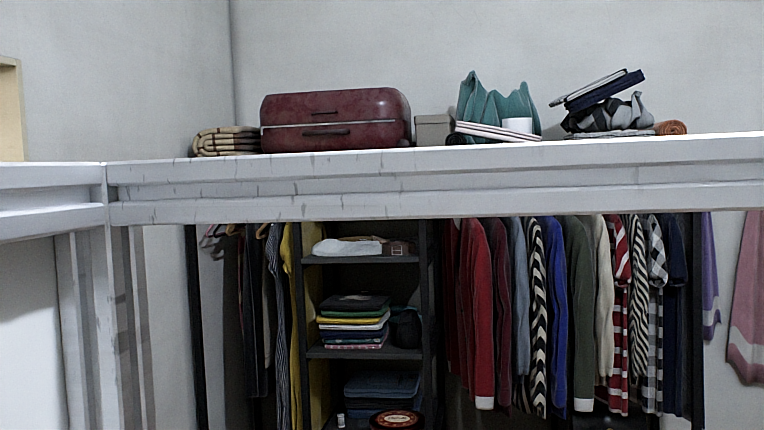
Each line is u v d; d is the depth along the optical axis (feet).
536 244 6.553
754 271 7.636
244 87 8.667
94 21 5.619
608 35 7.845
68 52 5.257
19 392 0.903
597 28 7.860
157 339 6.522
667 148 0.802
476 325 6.700
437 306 8.333
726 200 0.794
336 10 8.377
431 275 8.377
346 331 7.009
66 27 5.240
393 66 8.311
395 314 8.301
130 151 6.128
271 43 8.556
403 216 0.872
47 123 4.983
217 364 7.915
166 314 6.716
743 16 7.578
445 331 8.136
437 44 8.196
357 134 6.889
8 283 0.888
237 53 8.646
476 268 6.626
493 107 7.267
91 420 1.000
